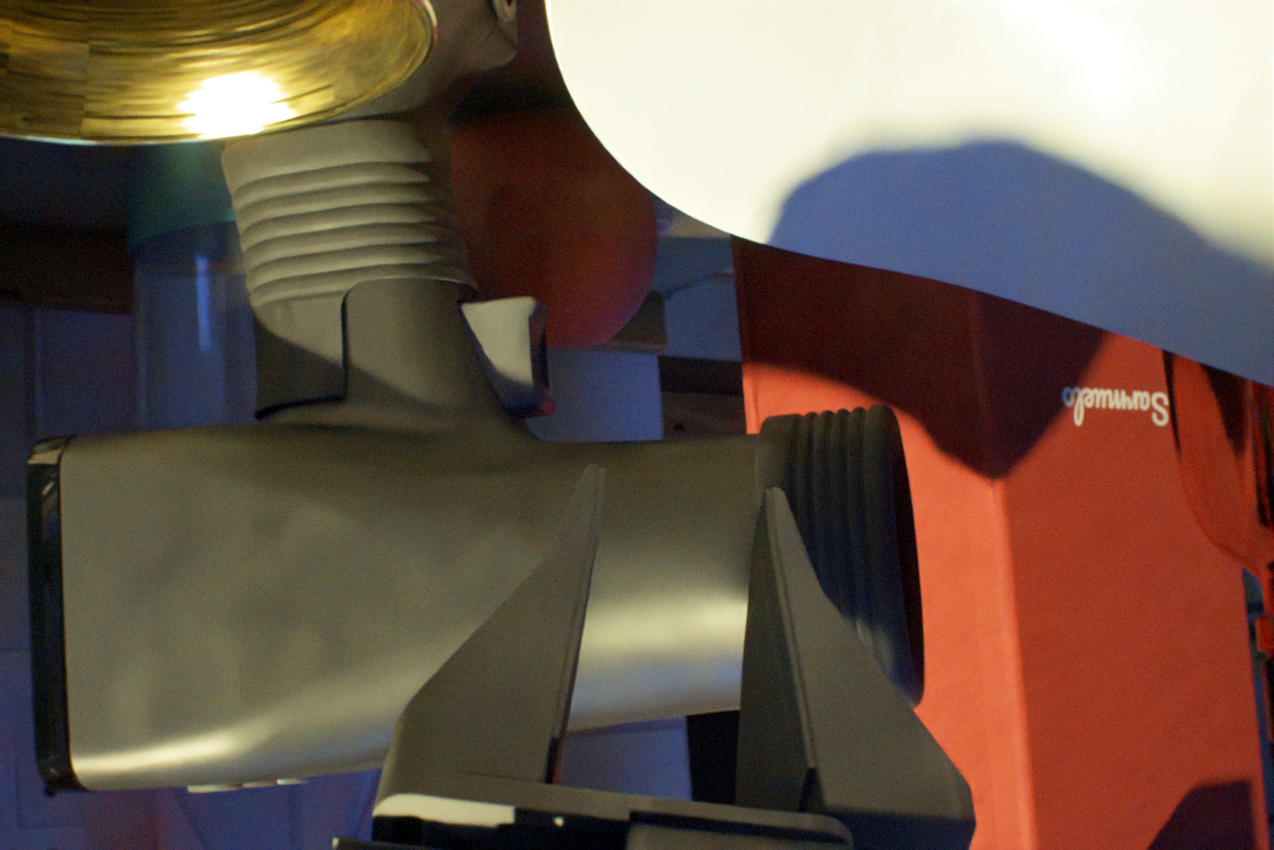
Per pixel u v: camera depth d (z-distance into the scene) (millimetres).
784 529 291
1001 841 483
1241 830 523
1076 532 505
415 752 234
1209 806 517
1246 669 536
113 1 289
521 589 268
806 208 328
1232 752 526
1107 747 497
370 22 273
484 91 575
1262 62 304
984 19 324
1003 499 492
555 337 575
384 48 274
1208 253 318
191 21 290
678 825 231
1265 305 311
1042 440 504
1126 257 327
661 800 232
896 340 524
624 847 230
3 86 280
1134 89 320
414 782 229
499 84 569
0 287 665
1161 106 318
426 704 243
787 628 269
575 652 258
